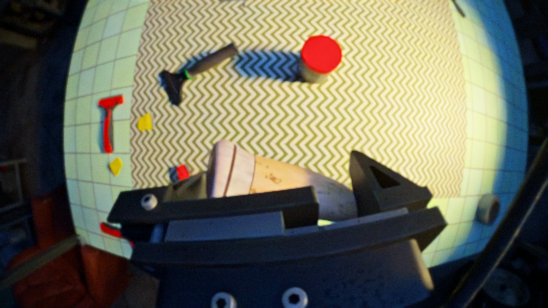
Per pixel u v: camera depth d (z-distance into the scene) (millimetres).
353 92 414
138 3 384
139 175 450
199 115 428
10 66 1074
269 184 96
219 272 50
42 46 1078
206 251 52
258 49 406
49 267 732
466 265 1238
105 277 897
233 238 57
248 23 396
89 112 430
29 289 476
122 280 1119
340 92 415
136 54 408
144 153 442
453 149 423
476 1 336
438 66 394
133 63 411
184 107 426
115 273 1017
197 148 438
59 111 1192
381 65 403
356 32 393
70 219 812
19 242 1065
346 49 400
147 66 412
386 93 412
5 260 1755
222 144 96
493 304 650
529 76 537
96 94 423
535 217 1251
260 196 64
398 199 82
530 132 698
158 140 437
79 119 433
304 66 343
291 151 435
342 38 397
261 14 392
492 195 407
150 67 413
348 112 421
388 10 378
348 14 386
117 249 486
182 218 63
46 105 1183
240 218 62
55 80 1148
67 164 454
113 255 981
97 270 777
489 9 333
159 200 69
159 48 406
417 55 393
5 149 1273
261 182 95
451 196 441
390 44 393
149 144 439
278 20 394
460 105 405
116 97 414
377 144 428
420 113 415
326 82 413
